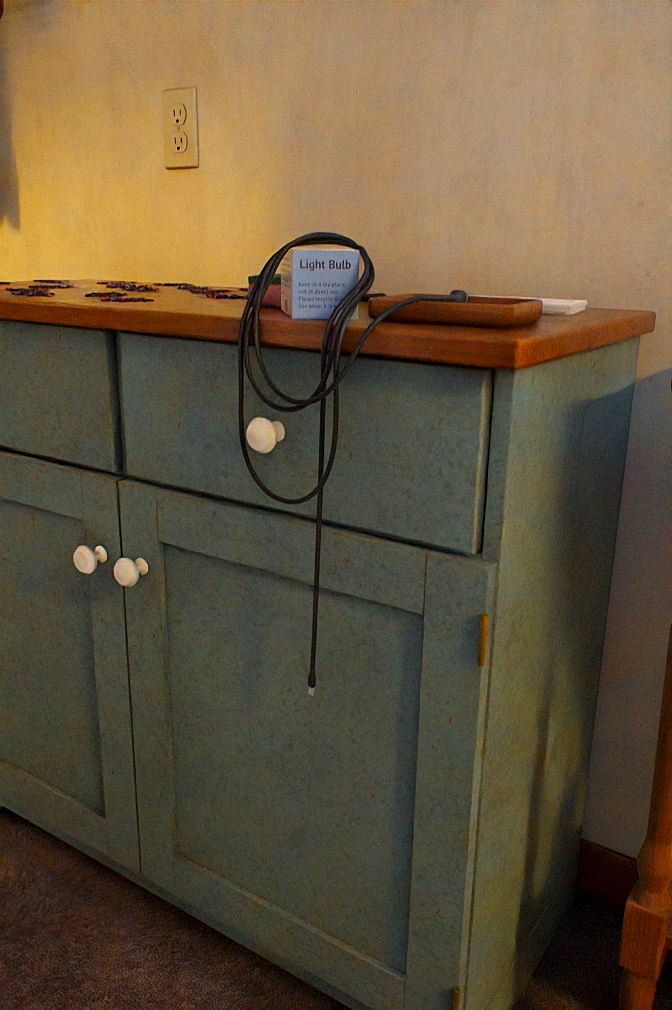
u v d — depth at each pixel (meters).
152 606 0.992
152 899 1.211
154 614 0.994
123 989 1.066
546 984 1.083
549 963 1.115
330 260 0.787
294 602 0.878
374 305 0.789
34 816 1.286
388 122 1.132
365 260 0.780
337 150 1.183
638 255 0.997
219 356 0.854
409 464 0.760
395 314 0.782
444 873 0.841
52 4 1.413
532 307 0.786
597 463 0.936
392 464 0.770
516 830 0.928
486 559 0.753
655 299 0.998
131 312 0.883
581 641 1.011
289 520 0.849
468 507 0.737
